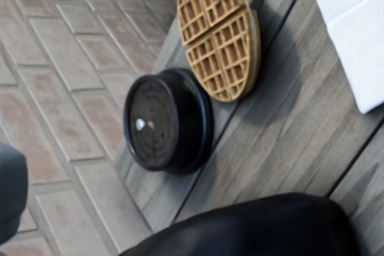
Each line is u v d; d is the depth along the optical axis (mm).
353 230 708
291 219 631
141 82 909
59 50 1343
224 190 870
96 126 1211
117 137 1211
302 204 645
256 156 818
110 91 1310
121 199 1093
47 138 1137
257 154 816
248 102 823
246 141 830
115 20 1525
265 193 810
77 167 1108
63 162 1109
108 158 1161
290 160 774
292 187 774
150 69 1427
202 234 604
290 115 769
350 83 686
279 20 771
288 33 762
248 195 835
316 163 743
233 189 856
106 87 1317
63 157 1118
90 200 1068
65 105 1219
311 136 746
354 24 669
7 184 81
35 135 1128
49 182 1060
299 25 748
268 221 618
